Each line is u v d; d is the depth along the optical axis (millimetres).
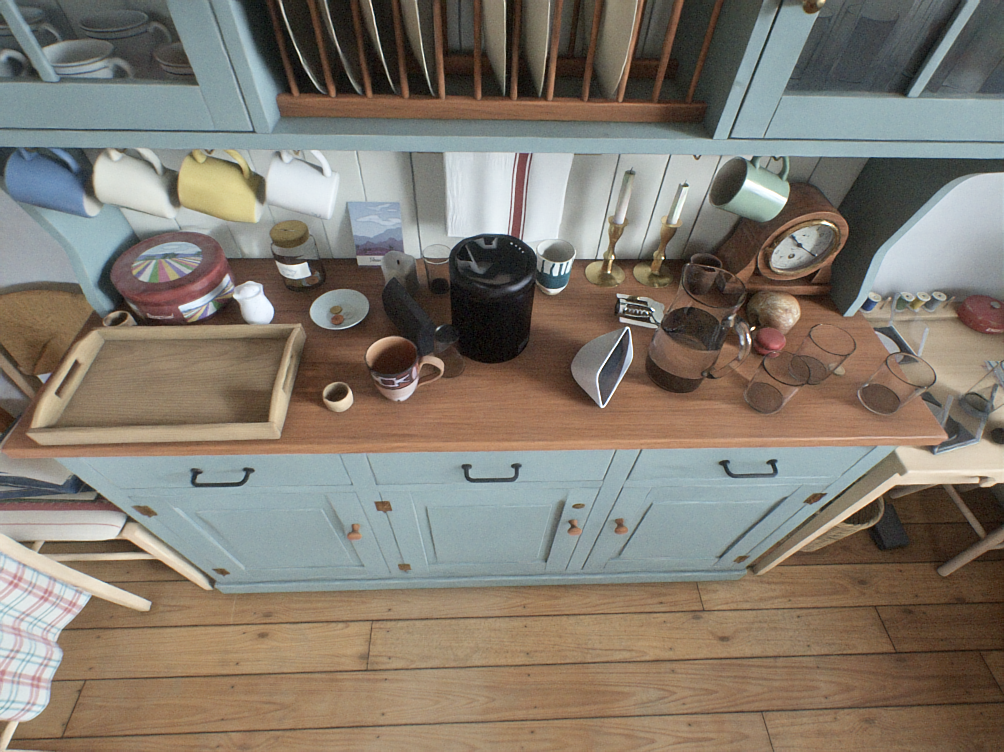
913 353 1179
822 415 897
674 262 1158
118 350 931
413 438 842
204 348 941
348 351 958
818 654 1449
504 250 873
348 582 1466
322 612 1480
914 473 994
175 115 624
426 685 1372
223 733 1293
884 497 1768
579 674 1400
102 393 870
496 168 904
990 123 666
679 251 1146
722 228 1101
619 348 897
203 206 767
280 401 839
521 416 876
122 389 876
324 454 909
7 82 589
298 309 1025
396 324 981
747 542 1342
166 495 1016
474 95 667
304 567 1389
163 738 1282
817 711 1361
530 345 982
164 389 879
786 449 952
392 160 955
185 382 890
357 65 695
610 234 1027
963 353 1197
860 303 1033
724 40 636
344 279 1087
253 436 823
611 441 851
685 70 754
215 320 999
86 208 777
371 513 1115
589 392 881
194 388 882
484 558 1379
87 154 927
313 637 1438
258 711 1324
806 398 920
